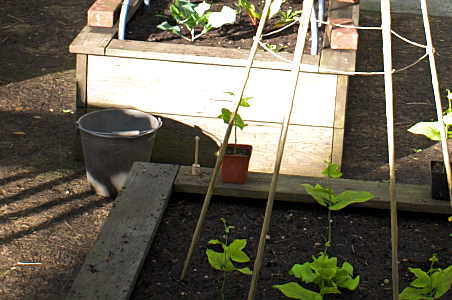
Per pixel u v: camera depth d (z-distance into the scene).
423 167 5.087
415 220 3.594
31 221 4.385
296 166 4.881
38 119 5.289
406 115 5.670
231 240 3.389
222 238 3.395
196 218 3.514
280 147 2.838
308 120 4.833
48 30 6.505
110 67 4.812
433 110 5.747
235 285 3.150
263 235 2.849
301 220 3.540
